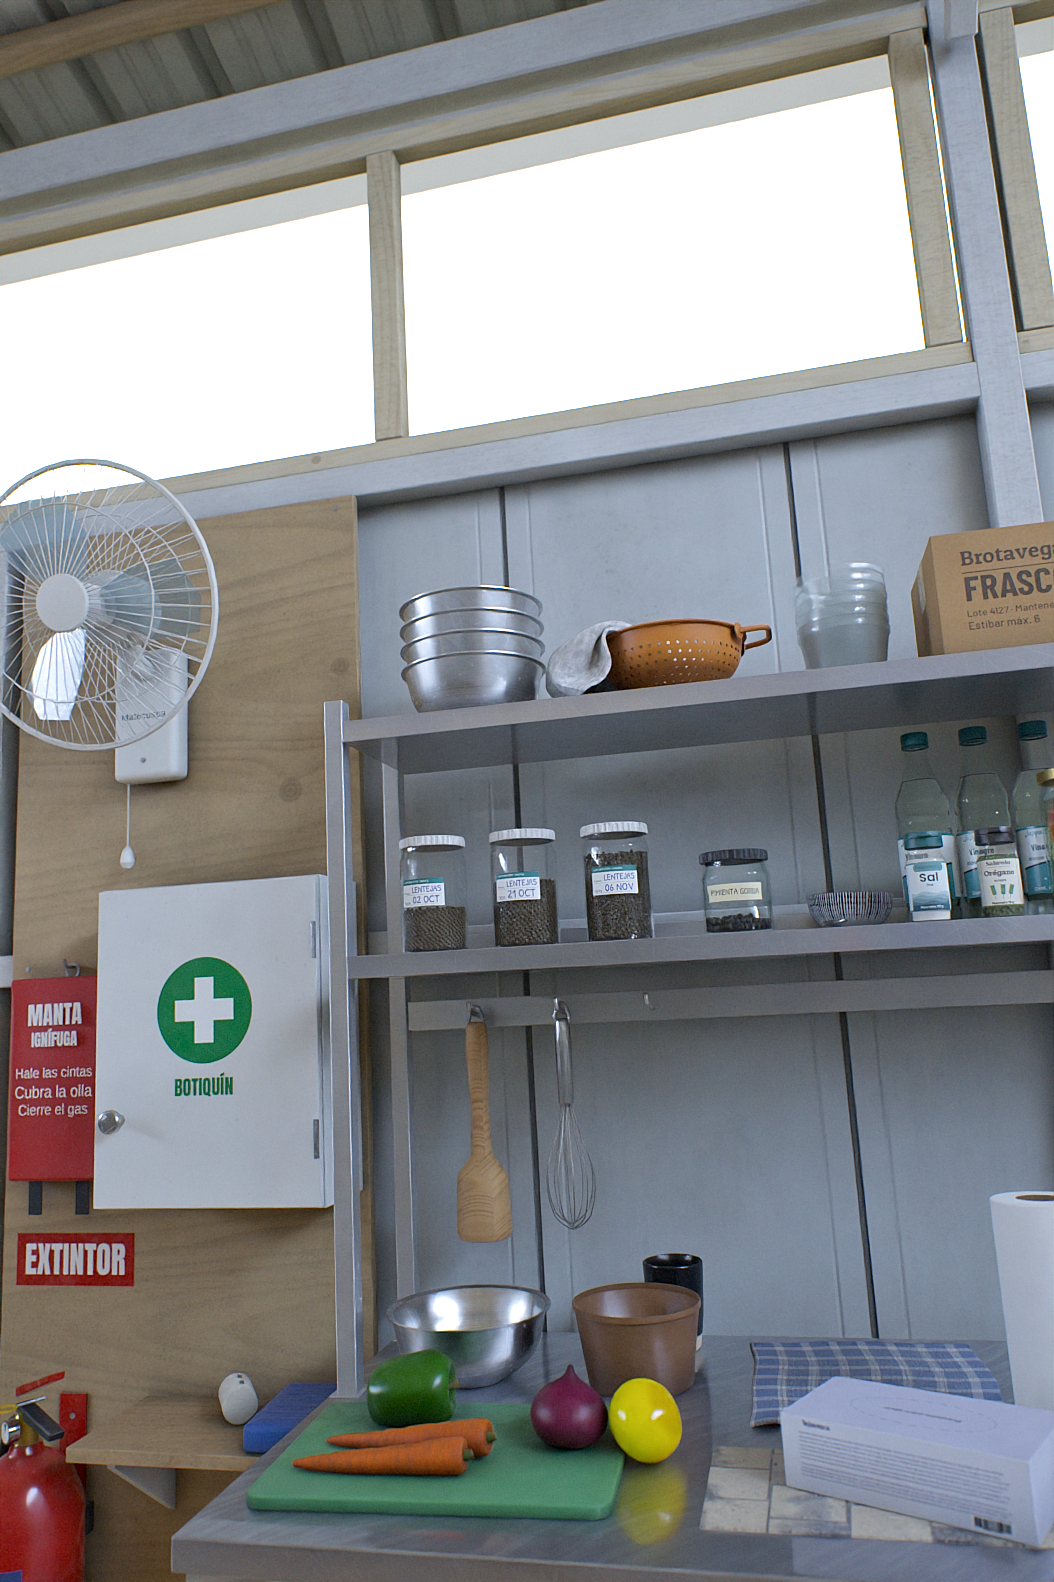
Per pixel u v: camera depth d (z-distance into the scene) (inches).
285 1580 37.44
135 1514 63.00
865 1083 60.18
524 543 70.05
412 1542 37.26
